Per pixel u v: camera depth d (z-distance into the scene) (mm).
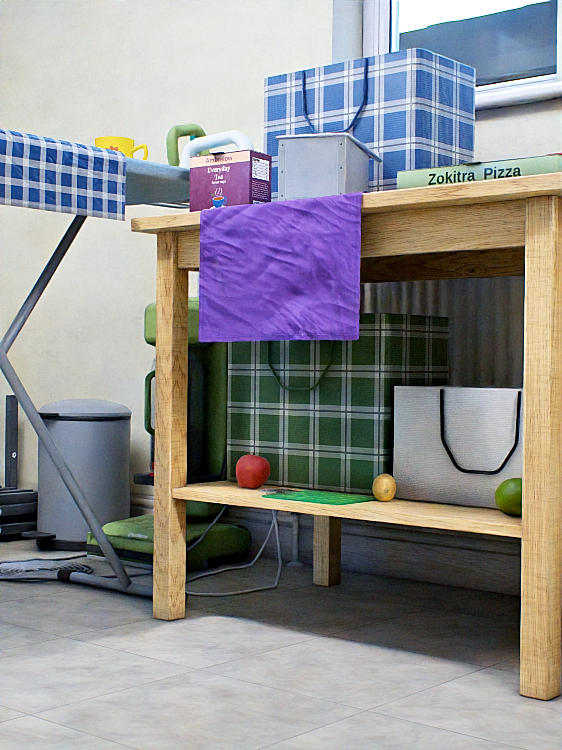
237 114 3071
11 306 3693
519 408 1911
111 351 3389
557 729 1583
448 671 1881
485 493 1960
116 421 3097
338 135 2015
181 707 1666
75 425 3051
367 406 2143
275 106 2471
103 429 3071
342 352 2180
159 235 2243
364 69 2313
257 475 2218
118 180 2209
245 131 3053
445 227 1845
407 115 2255
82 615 2270
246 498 2105
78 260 3484
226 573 2749
